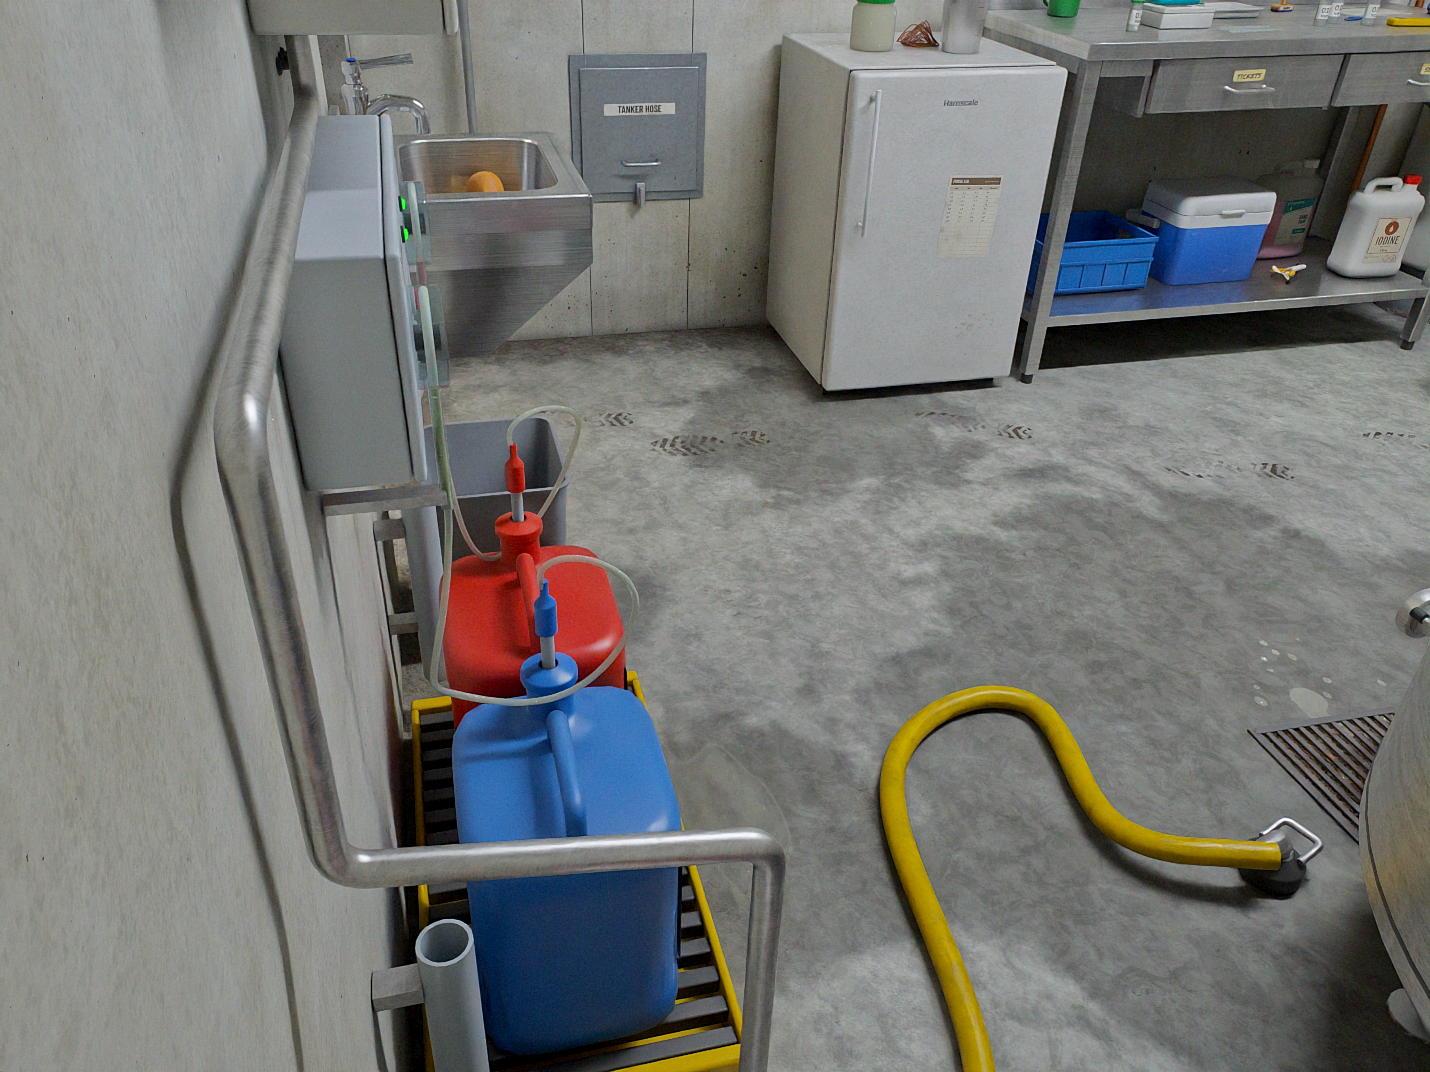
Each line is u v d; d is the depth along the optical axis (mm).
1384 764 1340
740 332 3493
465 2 2819
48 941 305
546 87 3025
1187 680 2085
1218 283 3384
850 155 2701
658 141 3159
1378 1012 1505
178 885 435
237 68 842
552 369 3213
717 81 3125
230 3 848
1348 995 1525
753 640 2151
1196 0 2957
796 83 3001
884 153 2717
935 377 3092
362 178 1031
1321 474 2790
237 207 762
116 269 444
